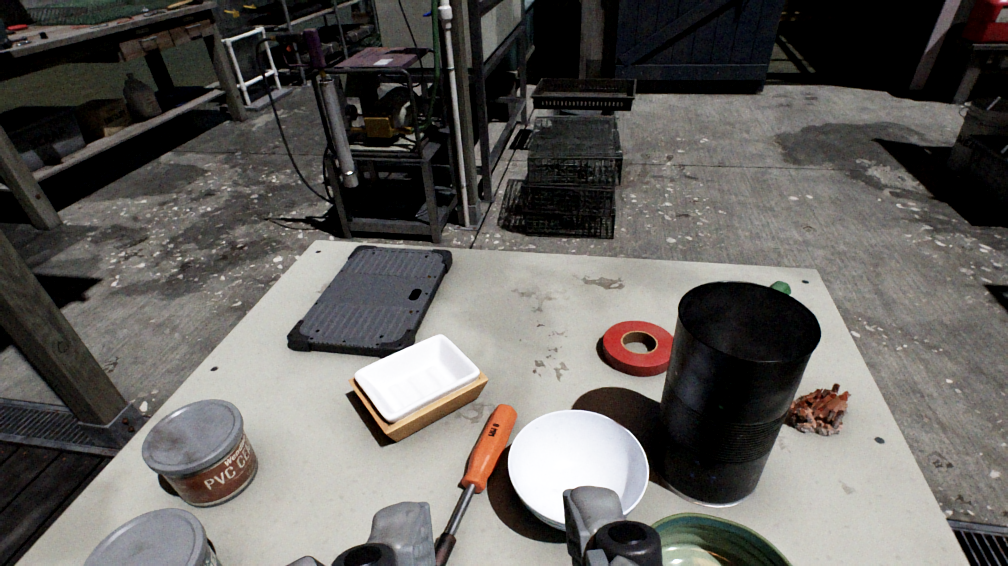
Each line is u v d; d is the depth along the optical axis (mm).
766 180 2937
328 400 624
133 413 1635
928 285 2098
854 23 5692
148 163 3576
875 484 504
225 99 4150
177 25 3522
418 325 719
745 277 788
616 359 634
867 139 3354
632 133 3629
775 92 4239
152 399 1780
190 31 3633
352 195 3019
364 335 690
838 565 445
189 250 2589
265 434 586
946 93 3951
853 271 2198
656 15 4006
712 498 485
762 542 392
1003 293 2036
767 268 804
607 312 735
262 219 2825
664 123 3764
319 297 761
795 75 4610
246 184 3214
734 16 3919
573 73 5001
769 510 488
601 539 110
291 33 1996
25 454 1615
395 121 2314
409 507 130
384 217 2593
